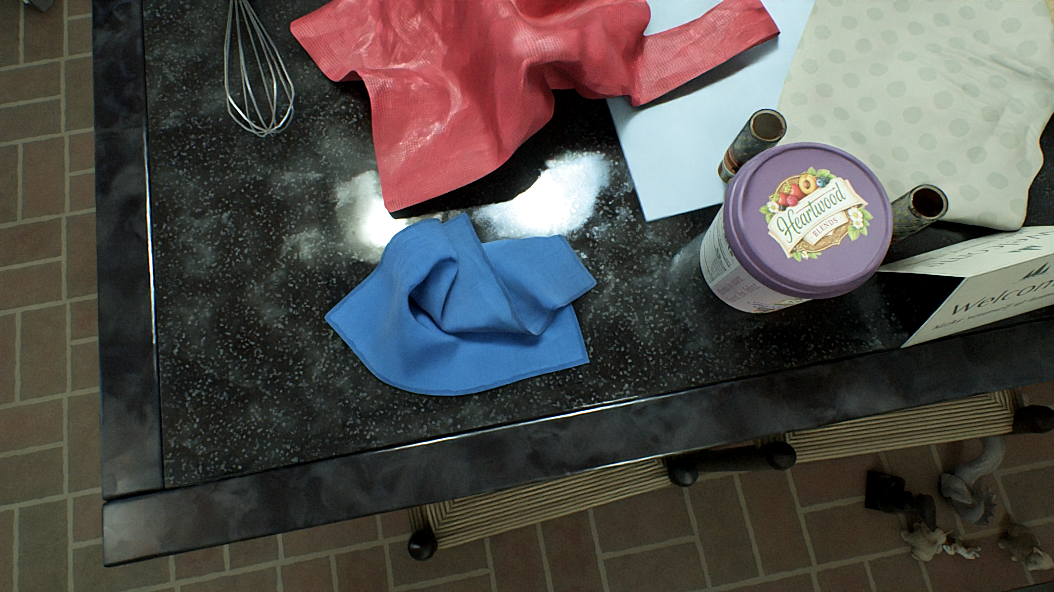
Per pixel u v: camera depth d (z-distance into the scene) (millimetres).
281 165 548
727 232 423
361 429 491
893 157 537
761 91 558
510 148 493
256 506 477
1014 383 497
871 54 564
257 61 574
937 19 573
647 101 549
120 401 497
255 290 520
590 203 537
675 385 498
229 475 483
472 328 492
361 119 558
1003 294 461
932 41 565
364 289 517
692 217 533
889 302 514
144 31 582
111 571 1329
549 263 517
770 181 421
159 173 546
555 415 494
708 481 1367
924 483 1364
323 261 525
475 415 493
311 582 1321
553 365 500
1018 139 518
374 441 489
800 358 503
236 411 495
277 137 554
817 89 557
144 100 565
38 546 1342
